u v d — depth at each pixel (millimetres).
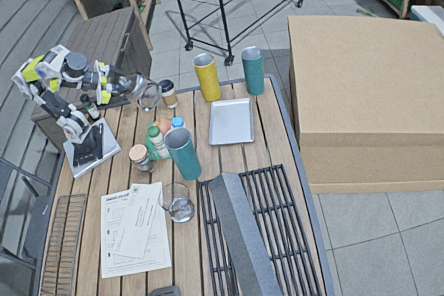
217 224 804
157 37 2903
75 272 787
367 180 1432
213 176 916
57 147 1812
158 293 714
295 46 1546
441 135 1057
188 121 1077
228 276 710
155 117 1142
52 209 944
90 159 1016
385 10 2619
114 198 926
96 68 823
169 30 2948
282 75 2209
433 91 1201
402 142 1138
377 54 1419
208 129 1036
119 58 1820
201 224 825
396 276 1202
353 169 1368
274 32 2593
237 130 1005
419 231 1304
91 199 943
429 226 1303
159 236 820
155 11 3326
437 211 1337
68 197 964
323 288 654
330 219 1472
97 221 887
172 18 3113
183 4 3300
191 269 749
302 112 1249
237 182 862
